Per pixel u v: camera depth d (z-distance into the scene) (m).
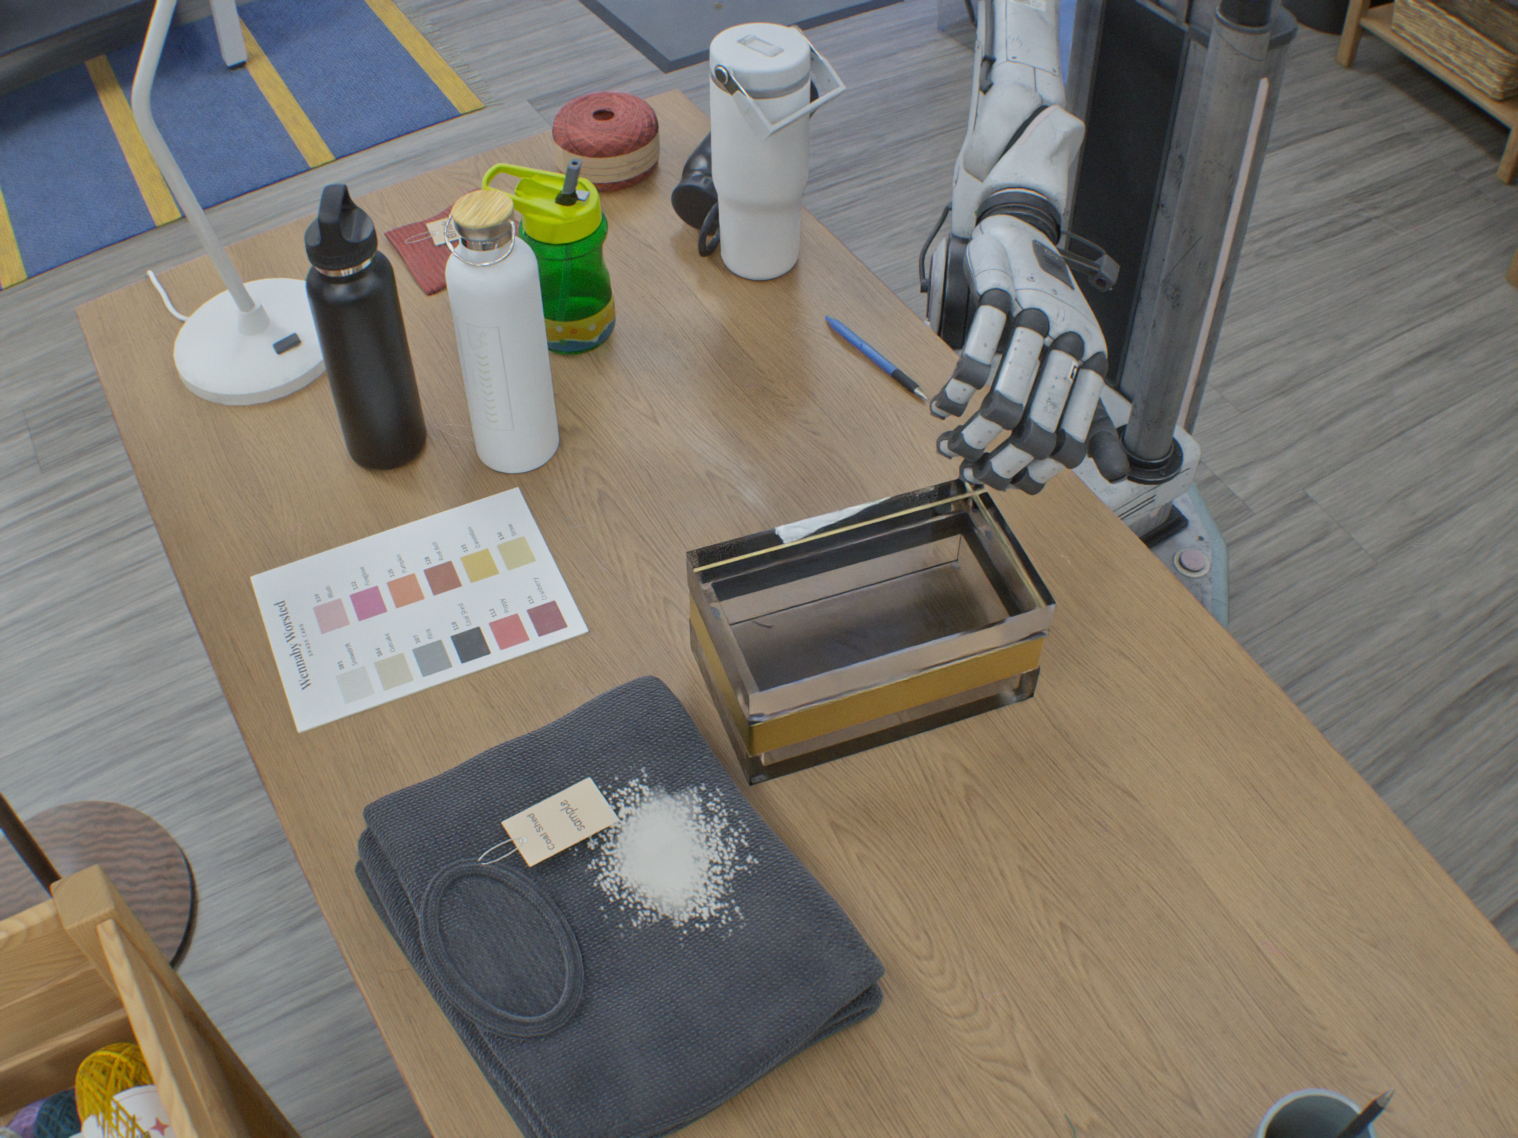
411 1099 1.715
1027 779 1.116
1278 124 3.018
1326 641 2.139
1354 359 2.537
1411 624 2.156
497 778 1.044
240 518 1.292
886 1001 1.003
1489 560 2.235
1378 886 1.045
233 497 1.308
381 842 1.015
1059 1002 0.998
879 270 2.681
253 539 1.276
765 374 1.398
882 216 2.784
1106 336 1.708
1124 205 1.576
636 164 1.565
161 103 3.115
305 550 1.267
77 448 2.426
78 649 2.151
